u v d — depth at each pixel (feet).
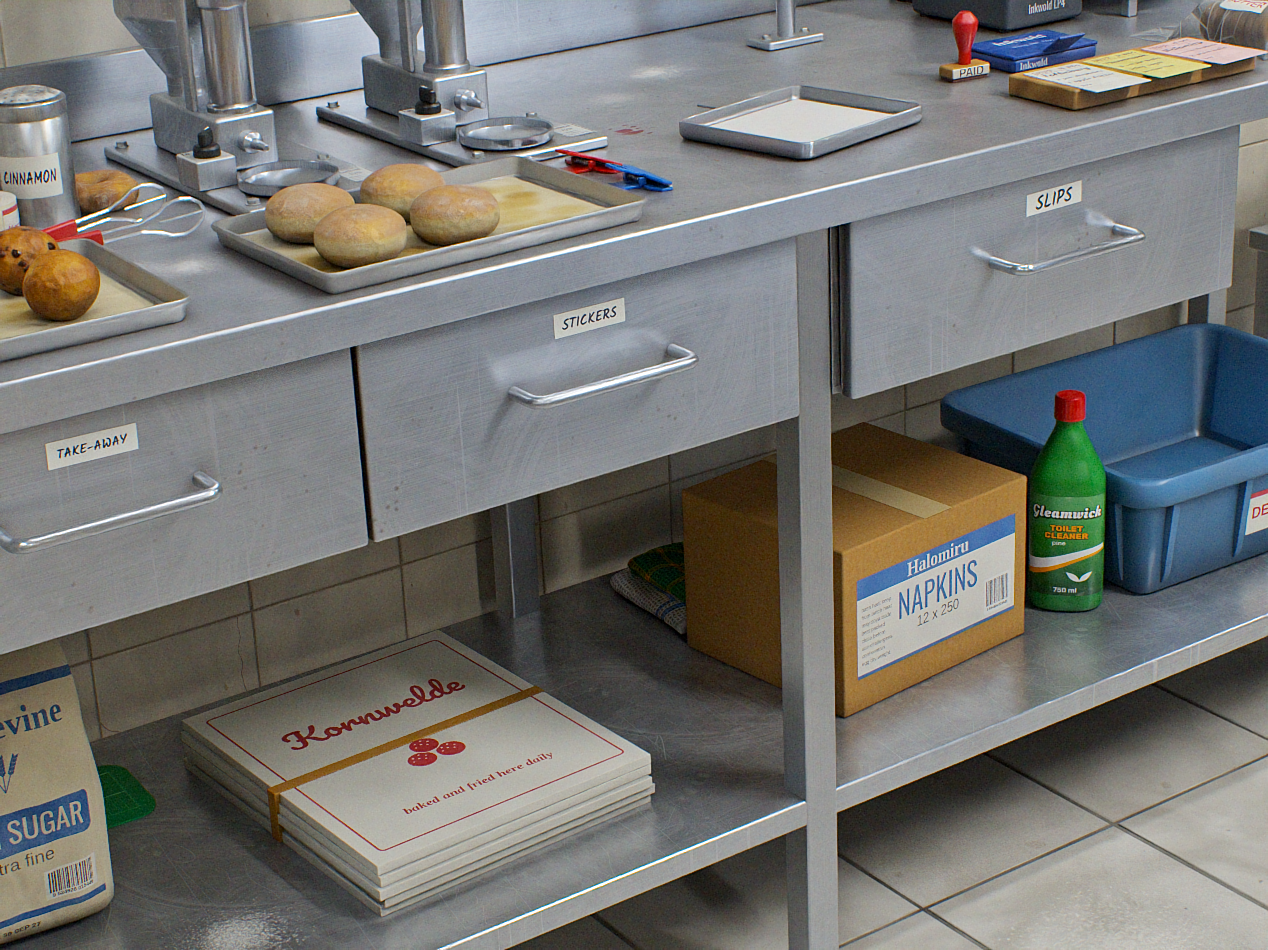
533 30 9.096
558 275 6.754
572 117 8.199
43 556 6.169
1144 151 8.076
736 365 7.318
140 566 6.339
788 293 7.355
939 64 8.697
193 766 8.485
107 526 6.080
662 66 8.877
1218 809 9.490
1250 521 9.667
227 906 7.678
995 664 9.010
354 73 8.713
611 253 6.838
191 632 9.084
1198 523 9.494
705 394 7.280
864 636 8.611
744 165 7.506
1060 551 9.291
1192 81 8.219
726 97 8.104
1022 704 8.705
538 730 8.298
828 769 8.139
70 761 7.367
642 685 8.980
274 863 7.910
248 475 6.447
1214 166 8.296
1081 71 8.154
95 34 8.194
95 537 6.239
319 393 6.501
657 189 7.265
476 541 9.734
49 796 7.350
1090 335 11.458
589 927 8.907
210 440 6.351
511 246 6.730
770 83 8.539
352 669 8.804
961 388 10.279
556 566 9.999
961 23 8.363
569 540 9.999
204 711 8.946
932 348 7.772
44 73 8.048
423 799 7.889
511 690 8.589
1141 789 9.662
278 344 6.303
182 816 8.226
